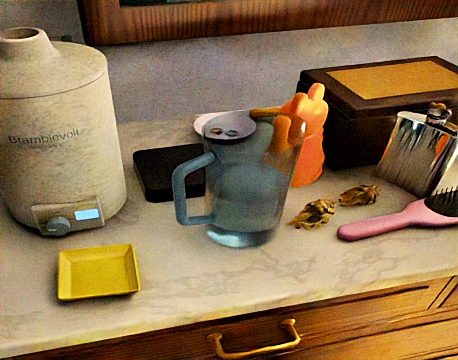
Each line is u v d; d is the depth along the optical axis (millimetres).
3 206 631
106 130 507
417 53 862
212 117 793
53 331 471
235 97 849
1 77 433
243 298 503
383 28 805
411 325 702
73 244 571
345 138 638
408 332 712
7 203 573
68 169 501
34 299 504
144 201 638
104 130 503
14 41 432
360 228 565
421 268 536
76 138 478
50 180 507
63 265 523
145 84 787
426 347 798
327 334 660
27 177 503
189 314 490
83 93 450
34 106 433
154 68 768
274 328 595
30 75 435
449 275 554
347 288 522
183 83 802
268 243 571
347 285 519
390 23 801
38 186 513
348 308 597
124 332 487
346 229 565
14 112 436
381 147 671
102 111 487
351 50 826
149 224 600
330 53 821
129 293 496
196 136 775
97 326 475
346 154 663
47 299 503
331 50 816
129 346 545
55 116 448
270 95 862
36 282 523
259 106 877
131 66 756
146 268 539
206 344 587
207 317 502
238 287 515
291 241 573
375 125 633
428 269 536
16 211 567
